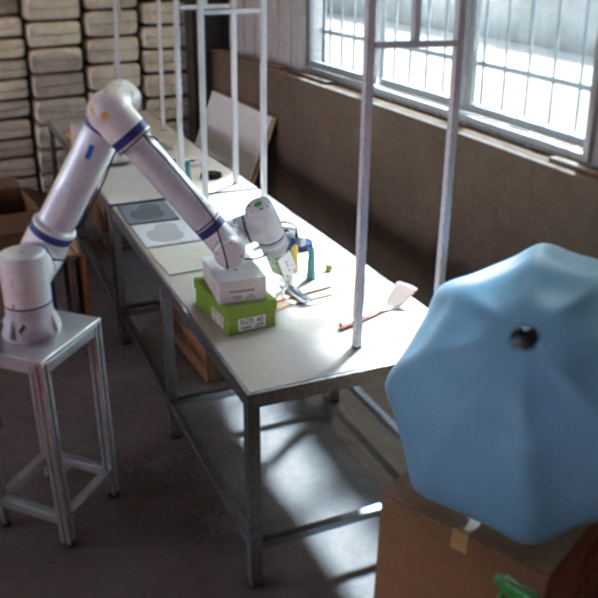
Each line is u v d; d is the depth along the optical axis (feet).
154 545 8.935
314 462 10.481
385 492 6.893
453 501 6.515
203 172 12.086
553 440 5.943
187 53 20.731
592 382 5.982
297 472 10.274
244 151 18.056
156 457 10.542
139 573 8.505
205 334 8.488
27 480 9.409
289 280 9.142
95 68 20.525
